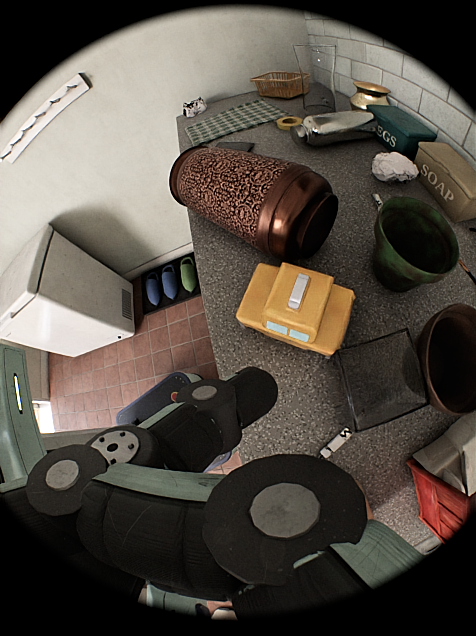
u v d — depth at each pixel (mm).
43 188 649
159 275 1510
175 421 63
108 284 1217
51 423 1387
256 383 90
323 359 250
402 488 167
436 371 201
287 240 217
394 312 243
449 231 170
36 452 228
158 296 1397
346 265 278
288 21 268
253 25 291
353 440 210
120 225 1084
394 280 222
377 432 205
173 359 1289
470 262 224
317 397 238
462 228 241
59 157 566
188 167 259
